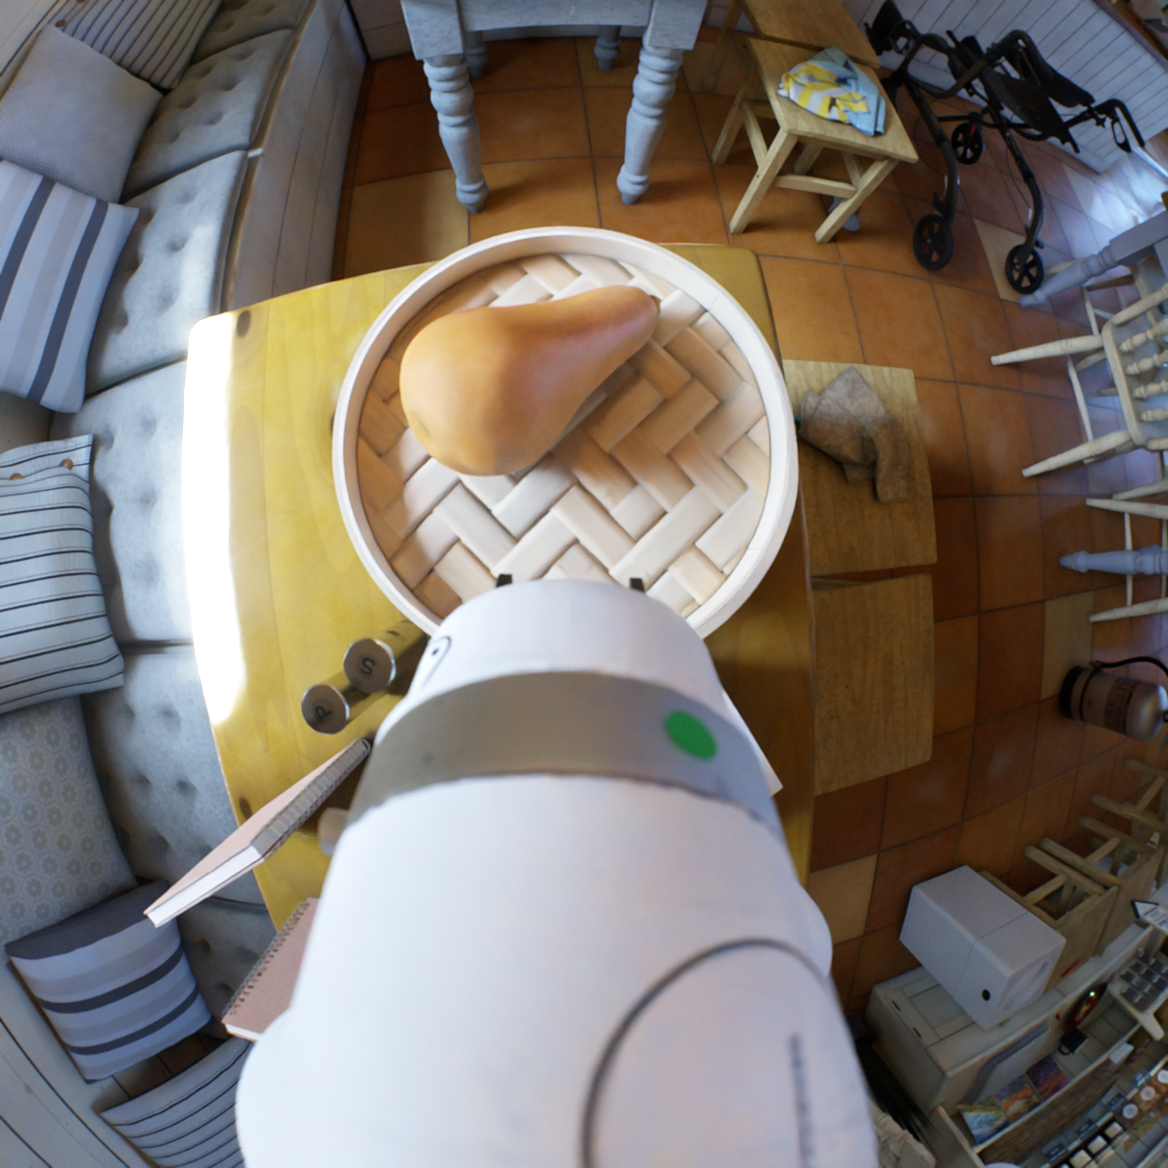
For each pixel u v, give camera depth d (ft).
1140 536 4.180
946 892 3.740
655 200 3.776
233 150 2.043
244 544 1.284
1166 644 4.280
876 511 2.417
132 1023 1.417
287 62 2.113
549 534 0.767
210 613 1.282
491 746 0.212
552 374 0.584
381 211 3.659
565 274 0.757
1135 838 3.399
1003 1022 2.689
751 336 0.723
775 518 0.728
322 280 3.488
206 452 1.268
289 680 1.301
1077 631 4.125
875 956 4.101
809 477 2.394
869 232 3.880
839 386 2.367
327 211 3.402
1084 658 4.145
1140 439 2.570
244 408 1.272
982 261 3.956
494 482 0.761
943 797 4.067
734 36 2.864
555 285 0.757
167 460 1.997
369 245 3.666
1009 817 4.141
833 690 2.430
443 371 0.536
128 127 1.638
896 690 2.452
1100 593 4.139
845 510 2.408
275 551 1.290
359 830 0.203
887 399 2.407
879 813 4.026
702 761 0.222
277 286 2.771
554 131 3.708
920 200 3.908
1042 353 3.355
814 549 2.404
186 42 1.670
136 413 1.974
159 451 1.989
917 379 3.938
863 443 2.288
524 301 0.755
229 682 1.290
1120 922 2.760
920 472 2.427
